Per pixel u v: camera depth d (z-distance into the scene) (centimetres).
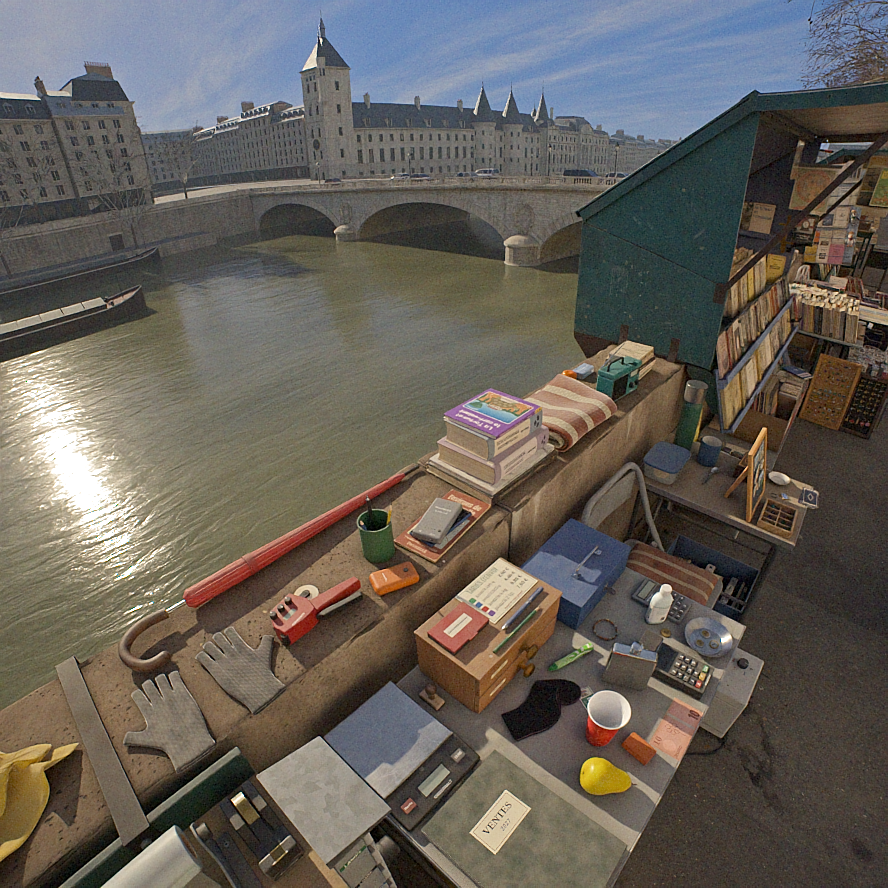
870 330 329.3
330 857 37.7
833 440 312.0
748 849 121.5
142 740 72.2
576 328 232.2
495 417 130.0
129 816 62.3
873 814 126.5
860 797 130.4
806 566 215.9
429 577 107.5
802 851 120.1
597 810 76.3
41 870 57.3
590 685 98.3
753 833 124.8
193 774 72.3
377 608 100.1
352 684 99.0
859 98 123.4
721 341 194.2
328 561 111.5
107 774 67.2
